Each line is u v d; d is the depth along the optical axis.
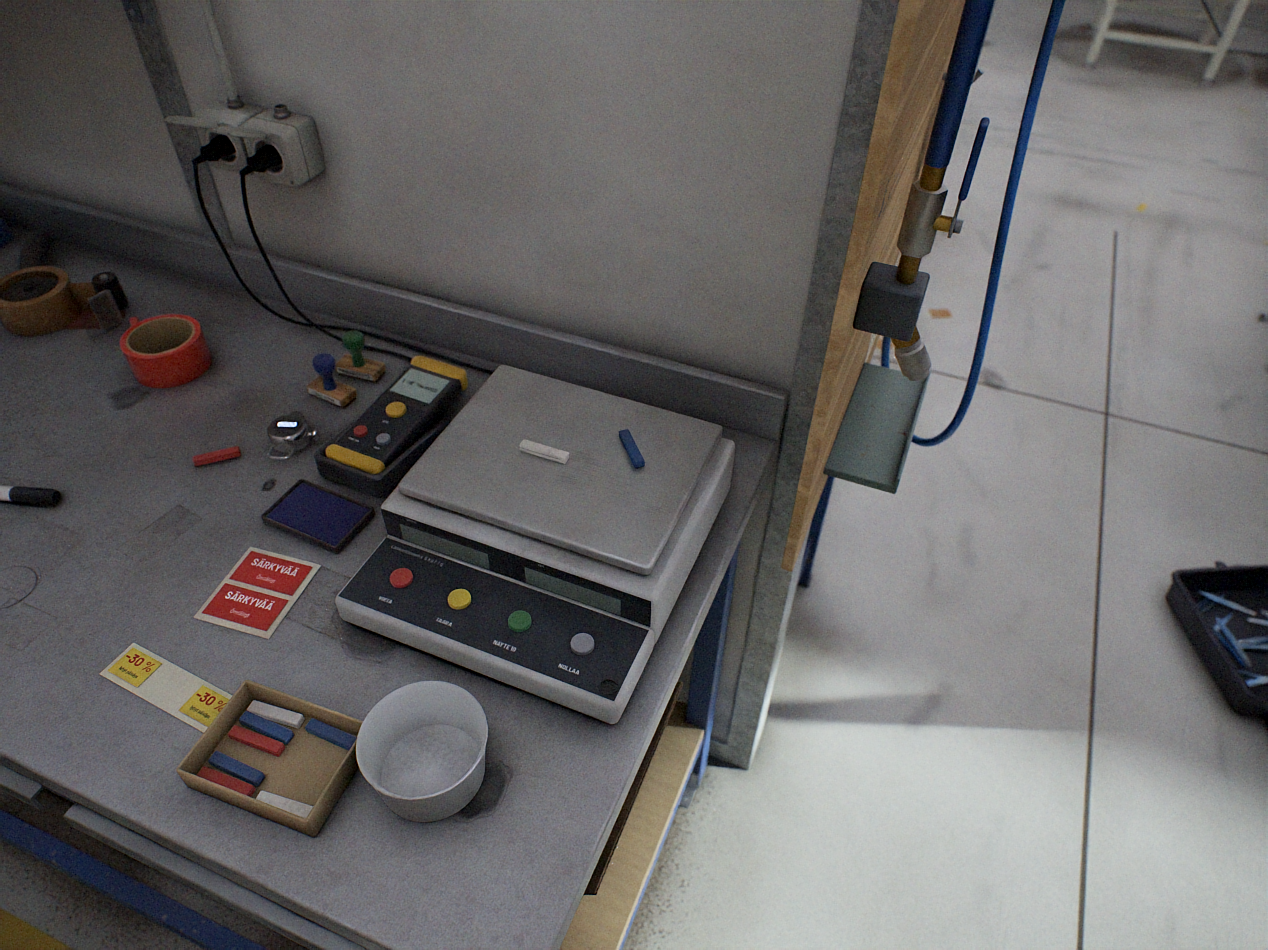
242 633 0.878
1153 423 2.429
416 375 1.107
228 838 0.733
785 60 0.824
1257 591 2.003
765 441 1.091
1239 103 4.041
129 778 0.769
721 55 0.844
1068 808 1.642
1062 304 2.843
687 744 1.485
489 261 1.124
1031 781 1.679
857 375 1.124
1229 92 4.133
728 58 0.843
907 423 1.086
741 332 1.042
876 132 0.672
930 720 1.769
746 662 1.462
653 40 0.860
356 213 1.161
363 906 0.696
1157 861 1.574
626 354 1.099
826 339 0.998
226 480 1.031
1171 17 4.896
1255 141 3.749
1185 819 1.630
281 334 1.237
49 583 0.920
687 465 0.900
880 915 1.503
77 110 1.242
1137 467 2.303
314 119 1.087
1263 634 1.918
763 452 1.077
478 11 0.912
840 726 1.757
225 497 1.011
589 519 0.845
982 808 1.640
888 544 2.101
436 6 0.927
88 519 0.984
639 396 1.132
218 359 1.195
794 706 1.787
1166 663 1.873
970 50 0.657
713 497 0.921
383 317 1.226
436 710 0.793
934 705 1.793
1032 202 3.333
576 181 0.997
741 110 0.871
